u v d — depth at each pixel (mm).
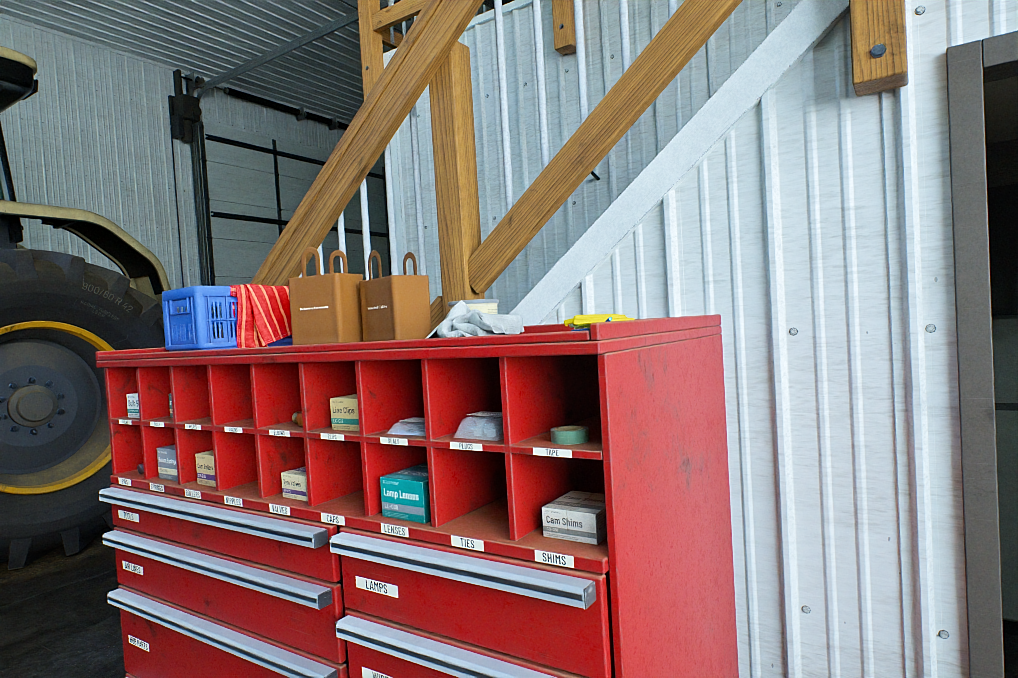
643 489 918
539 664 903
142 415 1509
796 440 1370
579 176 1520
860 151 1271
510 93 3069
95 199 8603
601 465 1169
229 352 1261
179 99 9356
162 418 1528
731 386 1440
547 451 882
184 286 9602
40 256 4231
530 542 915
